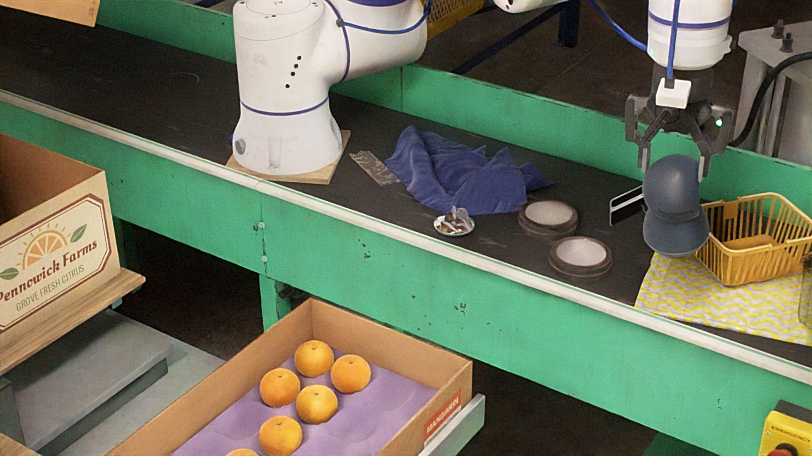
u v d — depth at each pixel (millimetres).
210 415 1630
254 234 2089
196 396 1590
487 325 1866
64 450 1886
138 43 2639
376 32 2027
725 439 1699
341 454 1590
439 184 2049
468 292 1857
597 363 1772
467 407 1646
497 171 2049
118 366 1966
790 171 1938
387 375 1720
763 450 1599
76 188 1872
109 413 1948
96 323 2070
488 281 1823
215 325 3082
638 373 1736
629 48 4661
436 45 4692
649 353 1708
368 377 1702
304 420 1645
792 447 1565
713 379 1664
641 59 4568
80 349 2006
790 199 1960
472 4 3838
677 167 1534
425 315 1935
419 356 1681
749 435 1672
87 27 2721
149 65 2534
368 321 1710
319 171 2101
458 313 1890
